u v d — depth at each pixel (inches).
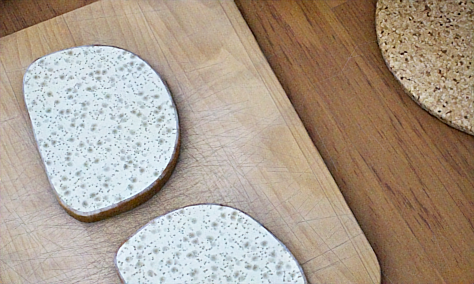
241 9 33.23
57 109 30.44
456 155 30.62
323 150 30.87
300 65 32.21
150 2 32.60
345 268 28.43
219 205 28.87
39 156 30.34
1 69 31.73
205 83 31.21
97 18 32.42
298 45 32.54
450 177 30.31
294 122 30.50
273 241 28.33
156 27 32.18
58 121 30.26
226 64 31.48
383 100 31.55
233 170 29.89
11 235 29.26
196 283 27.85
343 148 30.88
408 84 31.32
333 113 31.41
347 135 31.06
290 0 33.31
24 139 30.61
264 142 30.25
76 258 28.87
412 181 30.31
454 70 31.45
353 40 32.54
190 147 30.27
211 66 31.47
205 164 30.01
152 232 28.57
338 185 30.35
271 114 30.65
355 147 30.88
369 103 31.52
